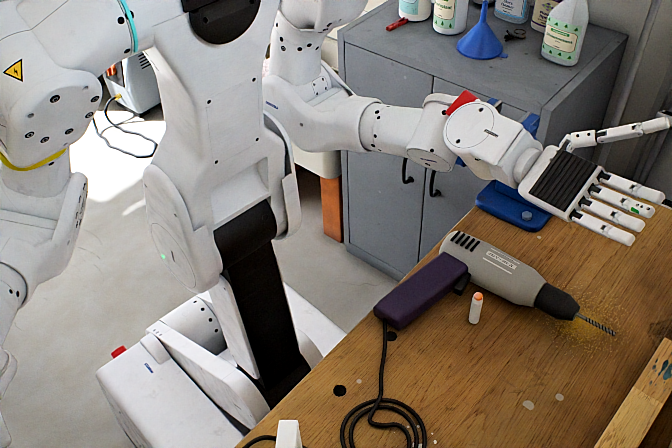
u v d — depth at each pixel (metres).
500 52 1.593
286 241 2.357
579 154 1.787
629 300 1.007
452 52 1.612
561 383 0.905
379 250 2.157
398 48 1.634
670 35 1.588
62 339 2.068
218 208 1.012
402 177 1.802
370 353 0.952
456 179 1.730
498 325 0.981
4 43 0.654
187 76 0.784
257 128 0.938
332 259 2.286
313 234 2.379
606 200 0.789
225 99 0.855
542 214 1.133
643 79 1.697
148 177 0.947
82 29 0.666
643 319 0.980
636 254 1.077
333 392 0.907
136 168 2.692
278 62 1.052
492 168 0.879
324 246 2.333
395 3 1.818
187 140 0.905
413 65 1.606
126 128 2.903
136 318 2.122
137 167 2.697
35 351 2.037
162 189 0.926
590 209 0.795
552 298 0.951
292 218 1.107
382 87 1.721
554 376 0.914
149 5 0.694
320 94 1.107
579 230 1.122
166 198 0.933
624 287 1.026
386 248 2.124
